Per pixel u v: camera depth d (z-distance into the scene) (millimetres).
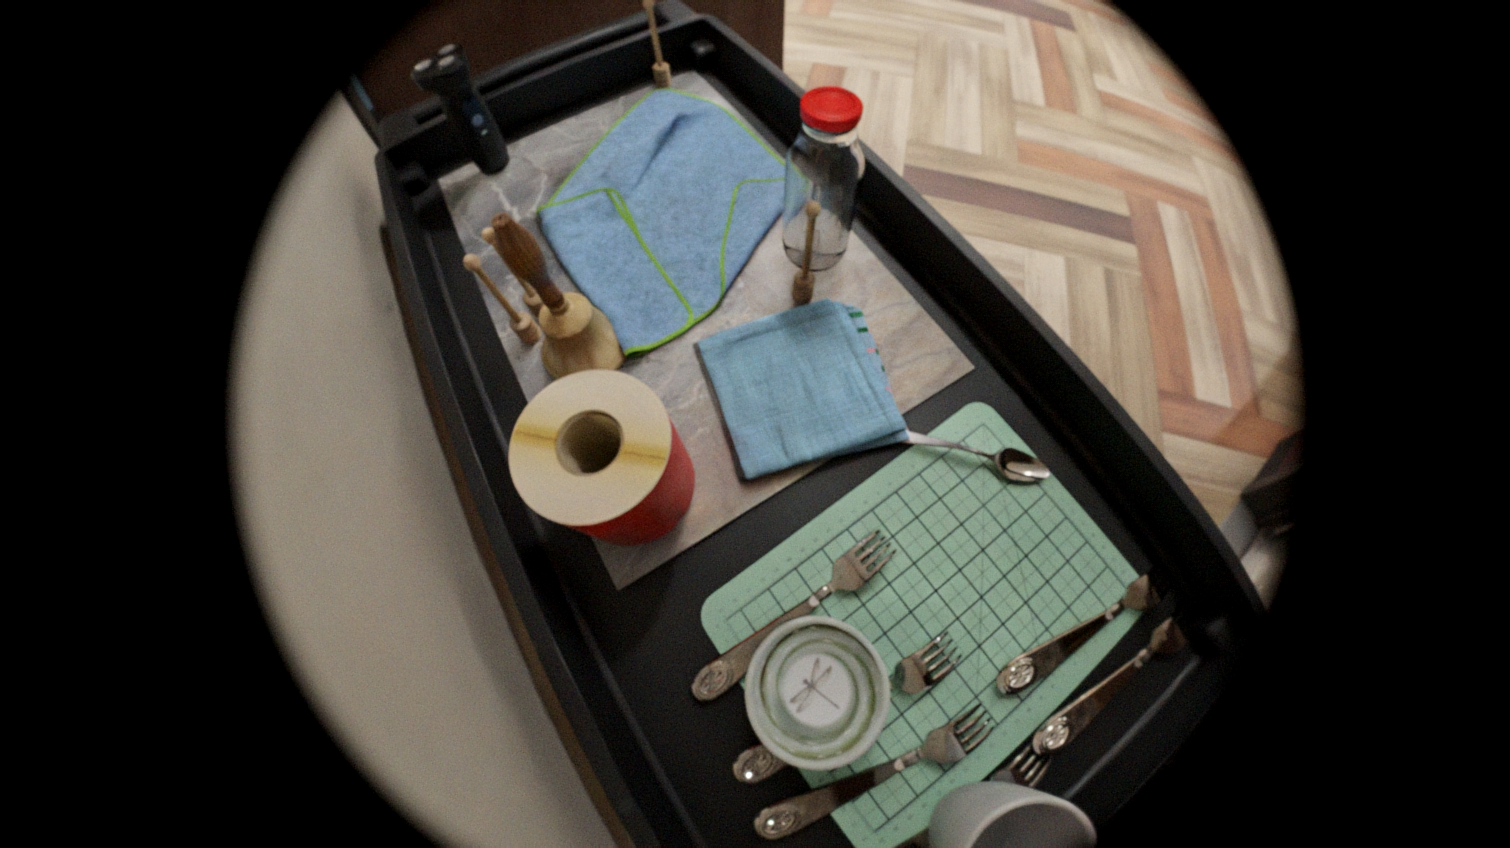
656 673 329
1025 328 384
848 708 305
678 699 322
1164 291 1515
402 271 399
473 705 256
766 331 417
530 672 341
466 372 407
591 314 379
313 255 329
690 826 290
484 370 421
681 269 456
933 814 271
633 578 351
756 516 371
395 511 290
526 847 214
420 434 381
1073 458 388
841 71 1953
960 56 2025
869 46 2038
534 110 539
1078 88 1966
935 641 325
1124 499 372
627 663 331
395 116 497
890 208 457
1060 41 2141
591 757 261
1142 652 321
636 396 293
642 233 473
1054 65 2035
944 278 442
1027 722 311
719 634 336
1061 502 371
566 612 332
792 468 383
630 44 535
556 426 285
